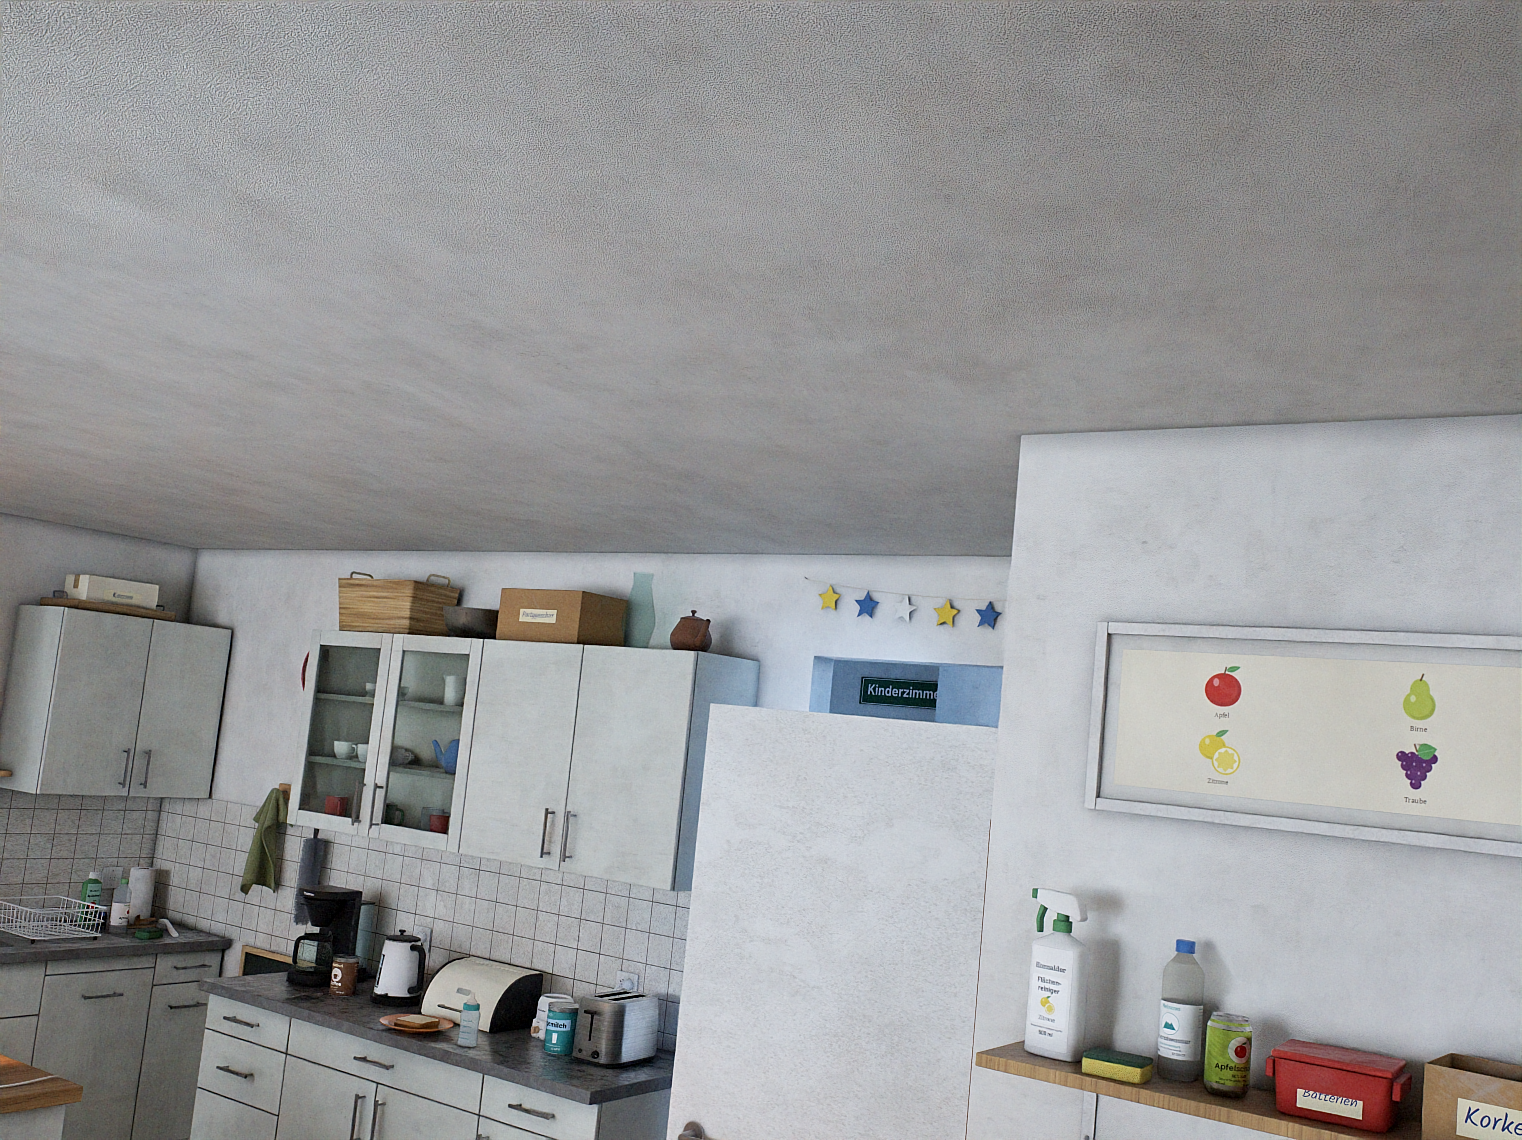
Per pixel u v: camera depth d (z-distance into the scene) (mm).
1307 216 1544
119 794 5878
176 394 3090
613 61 1342
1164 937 2413
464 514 4529
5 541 5841
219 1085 5038
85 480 4603
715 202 1672
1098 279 1805
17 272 2258
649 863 4423
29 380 3094
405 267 2036
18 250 2138
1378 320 1856
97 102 1557
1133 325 1975
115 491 4803
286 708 6037
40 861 5969
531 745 4765
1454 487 2264
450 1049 4427
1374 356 2008
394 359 2585
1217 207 1544
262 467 3980
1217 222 1585
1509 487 2220
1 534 5828
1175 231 1623
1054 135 1407
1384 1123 2055
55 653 5683
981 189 1558
